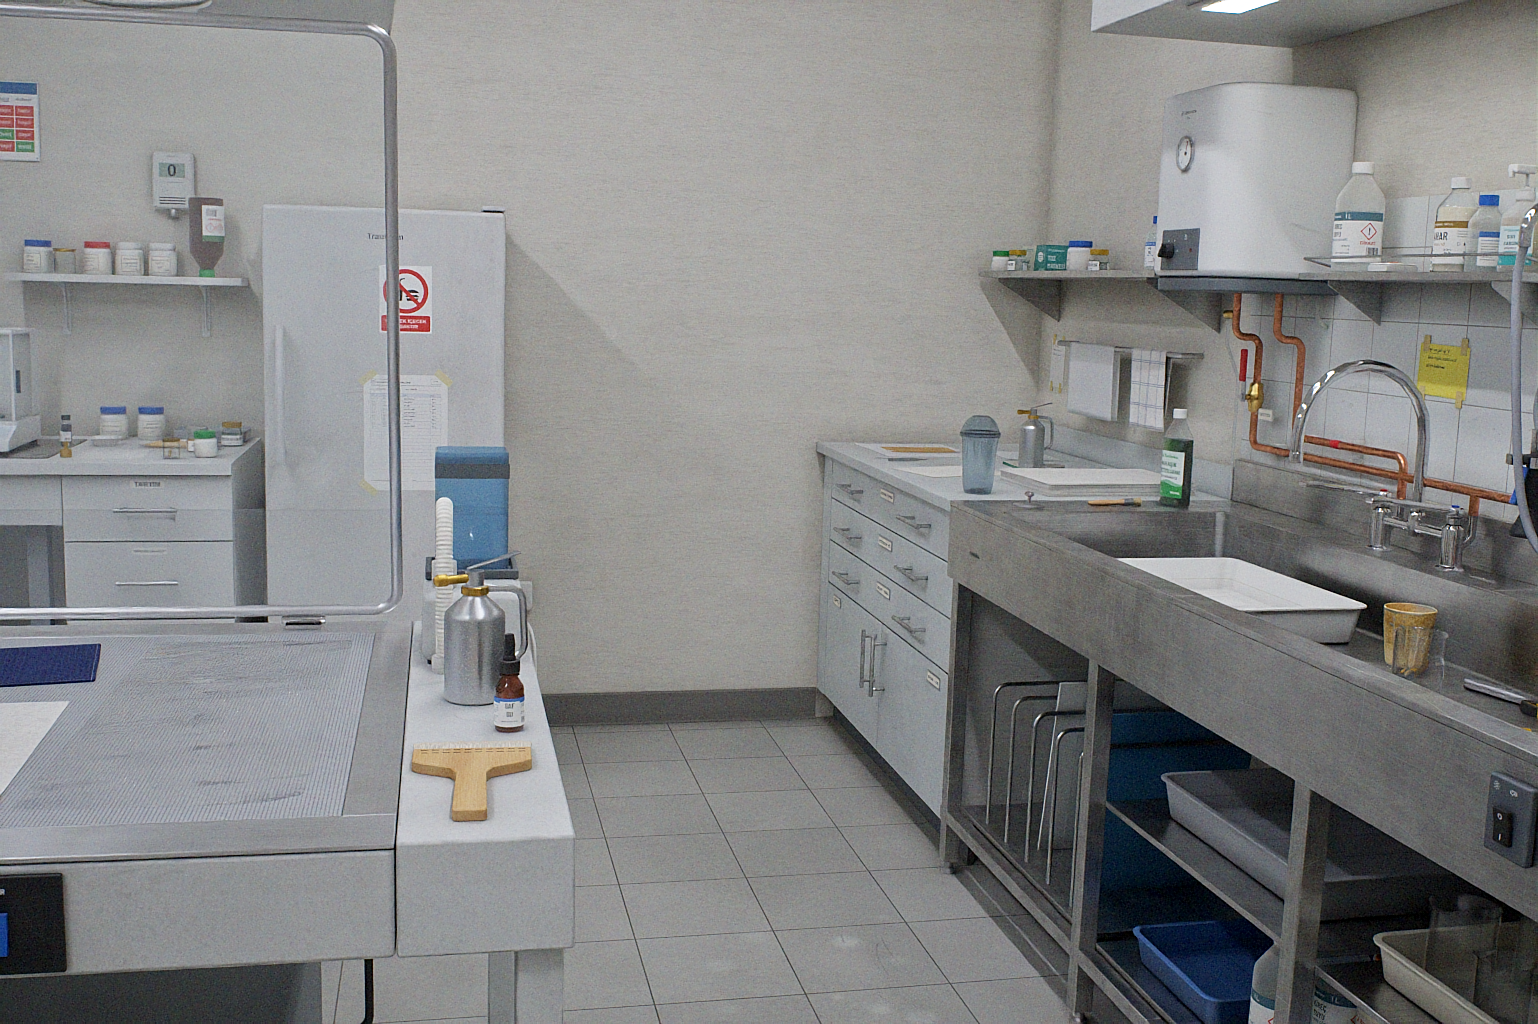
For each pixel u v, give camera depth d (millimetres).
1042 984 3027
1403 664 2560
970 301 4805
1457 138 2856
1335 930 2231
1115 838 3039
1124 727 2963
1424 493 2850
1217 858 2512
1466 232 2729
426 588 1960
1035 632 3606
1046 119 4770
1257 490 3546
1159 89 4058
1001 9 4687
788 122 4598
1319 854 2087
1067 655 3633
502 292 3856
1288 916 2118
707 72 4524
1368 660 2679
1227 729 2265
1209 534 3455
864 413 4784
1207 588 3258
